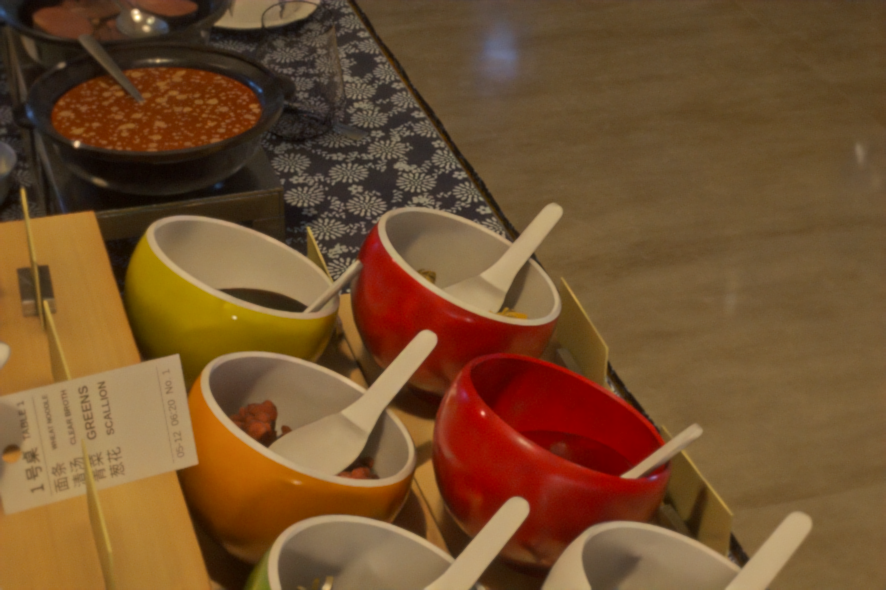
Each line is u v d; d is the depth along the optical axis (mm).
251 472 940
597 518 956
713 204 3334
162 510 919
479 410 965
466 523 984
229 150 1319
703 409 2771
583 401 1070
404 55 3868
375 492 960
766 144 3551
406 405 1165
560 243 3196
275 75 1392
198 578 876
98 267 1122
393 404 1166
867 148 3547
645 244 3201
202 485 958
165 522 911
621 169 3444
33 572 876
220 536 970
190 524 911
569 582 852
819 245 3214
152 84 1411
